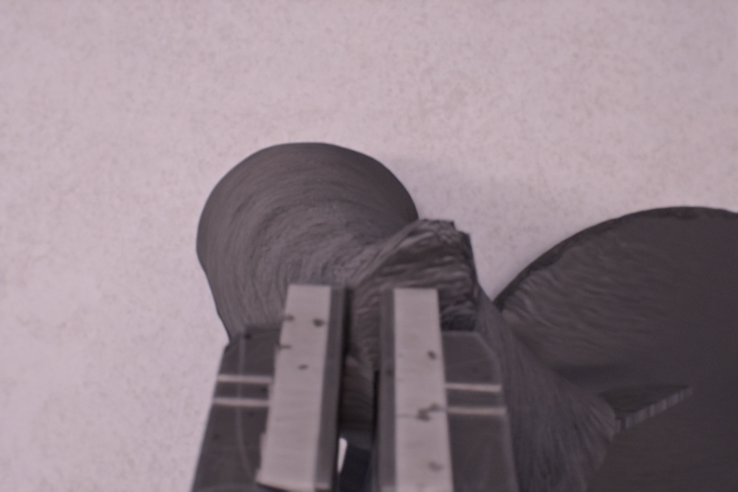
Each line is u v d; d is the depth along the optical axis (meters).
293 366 0.102
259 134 0.579
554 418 0.218
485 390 0.106
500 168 0.578
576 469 0.222
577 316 0.531
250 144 0.578
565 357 0.529
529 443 0.183
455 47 0.585
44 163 0.576
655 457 0.524
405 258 0.120
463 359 0.110
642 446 0.524
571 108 0.582
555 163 0.579
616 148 0.580
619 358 0.529
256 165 0.336
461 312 0.132
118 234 0.573
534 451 0.188
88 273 0.570
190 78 0.581
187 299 0.569
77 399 0.563
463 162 0.578
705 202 0.578
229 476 0.092
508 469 0.095
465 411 0.103
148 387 0.565
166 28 0.584
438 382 0.100
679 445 0.525
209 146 0.578
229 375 0.106
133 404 0.564
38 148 0.577
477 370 0.109
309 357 0.103
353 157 0.380
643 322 0.531
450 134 0.580
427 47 0.584
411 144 0.579
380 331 0.109
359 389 0.113
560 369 0.528
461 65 0.584
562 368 0.528
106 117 0.579
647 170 0.579
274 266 0.183
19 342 0.566
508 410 0.160
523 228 0.575
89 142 0.577
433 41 0.585
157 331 0.568
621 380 0.528
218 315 0.565
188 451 0.561
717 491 0.522
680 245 0.535
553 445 0.206
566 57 0.585
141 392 0.564
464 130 0.580
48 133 0.578
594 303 0.531
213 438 0.097
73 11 0.585
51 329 0.567
